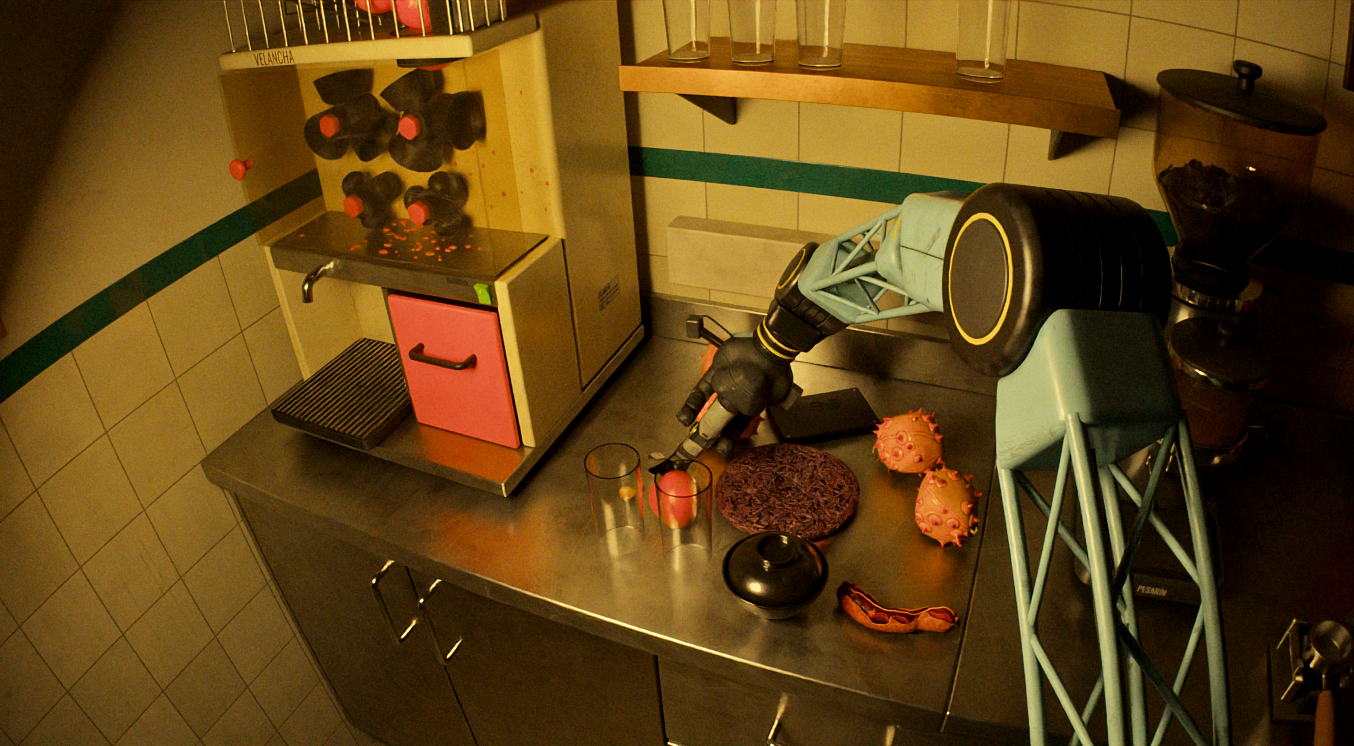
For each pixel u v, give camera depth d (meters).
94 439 1.000
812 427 1.175
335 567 1.220
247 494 1.168
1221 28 0.838
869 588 0.932
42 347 0.897
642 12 1.169
